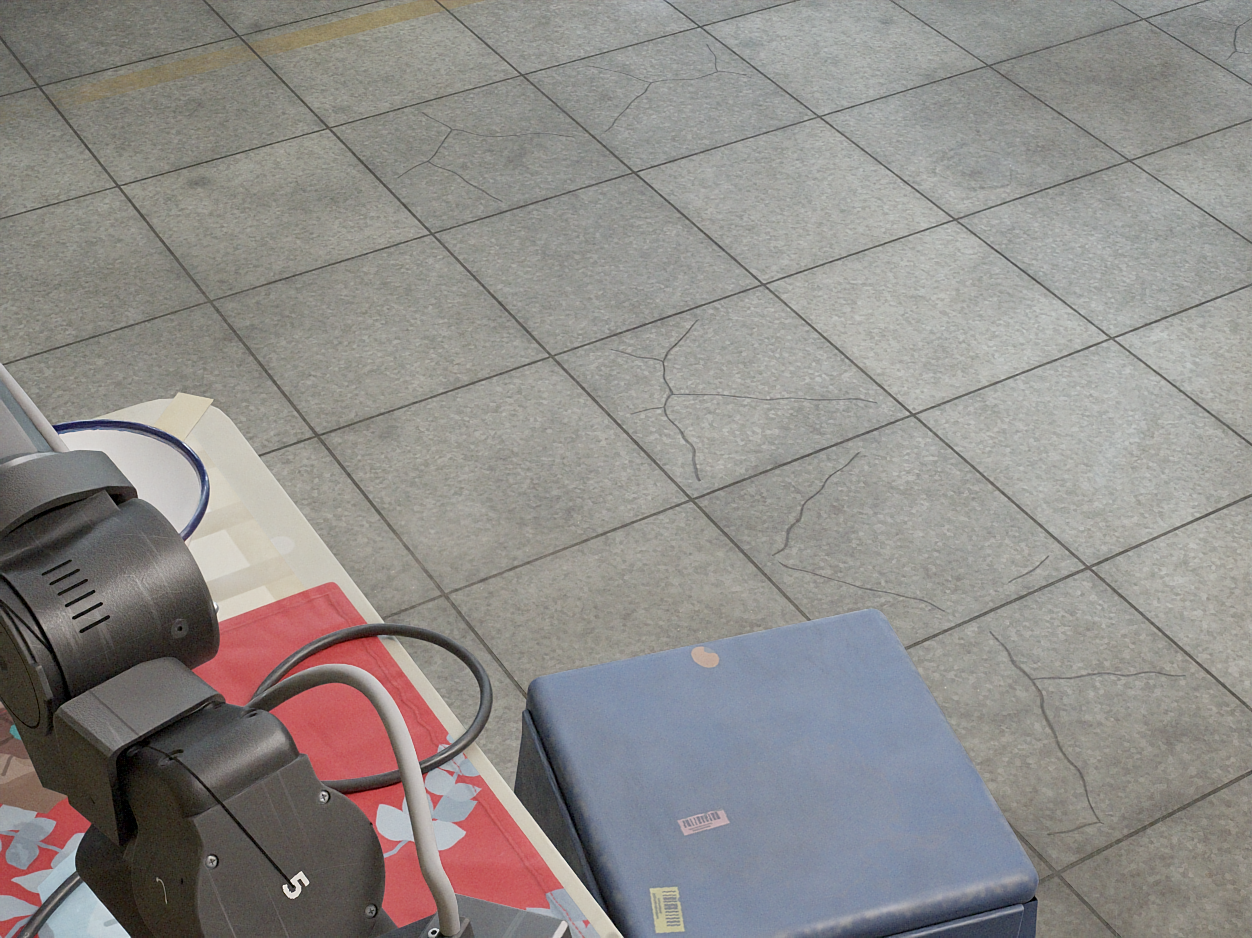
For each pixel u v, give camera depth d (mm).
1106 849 1934
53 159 2807
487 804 989
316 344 2503
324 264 2632
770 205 2764
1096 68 3074
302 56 3040
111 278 2597
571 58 3055
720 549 2240
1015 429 2412
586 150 2859
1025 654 2129
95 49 3041
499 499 2293
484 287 2602
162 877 594
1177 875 1912
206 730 596
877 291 2618
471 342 2514
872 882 1346
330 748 1014
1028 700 2079
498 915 632
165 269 2615
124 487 650
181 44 3059
